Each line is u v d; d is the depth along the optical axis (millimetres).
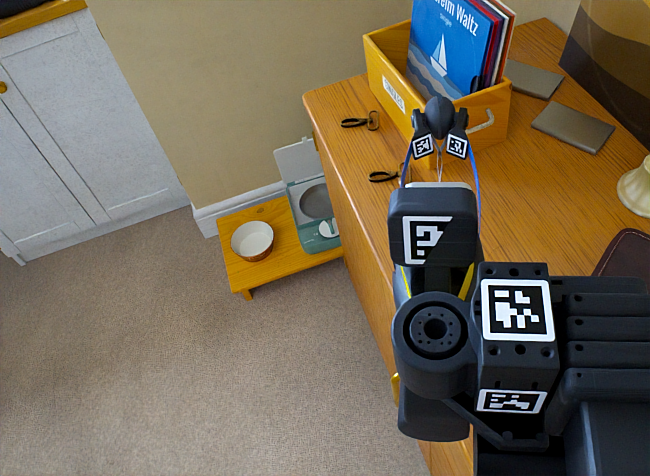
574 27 755
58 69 1253
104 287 1568
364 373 1276
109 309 1512
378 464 1133
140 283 1558
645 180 593
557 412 222
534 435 248
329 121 803
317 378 1286
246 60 1262
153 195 1622
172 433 1245
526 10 964
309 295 1445
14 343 1481
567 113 725
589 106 740
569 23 851
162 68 1206
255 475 1155
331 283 1459
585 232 606
